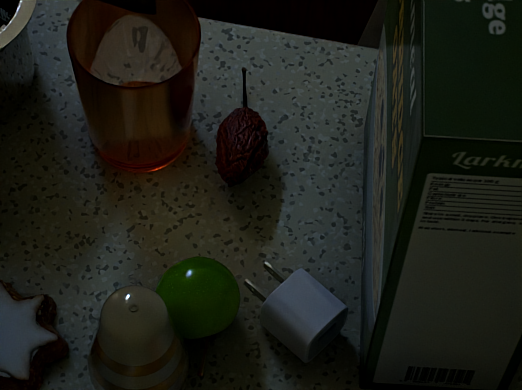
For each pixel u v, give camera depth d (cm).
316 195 74.3
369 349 65.7
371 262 66.9
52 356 69.3
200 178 74.6
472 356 65.6
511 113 50.9
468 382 68.1
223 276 68.3
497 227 55.4
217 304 67.7
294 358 70.1
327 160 75.3
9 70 72.9
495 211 54.4
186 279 67.8
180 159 75.1
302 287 68.7
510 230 55.6
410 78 55.0
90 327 70.5
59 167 74.6
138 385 64.7
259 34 78.9
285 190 74.4
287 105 76.8
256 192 74.3
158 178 74.5
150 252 72.5
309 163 75.2
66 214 73.3
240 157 72.3
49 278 71.6
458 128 50.5
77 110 76.2
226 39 78.7
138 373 64.1
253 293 70.3
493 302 60.9
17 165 74.6
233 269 72.2
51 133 75.5
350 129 76.3
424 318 62.5
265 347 70.3
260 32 79.0
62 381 69.1
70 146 75.2
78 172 74.5
